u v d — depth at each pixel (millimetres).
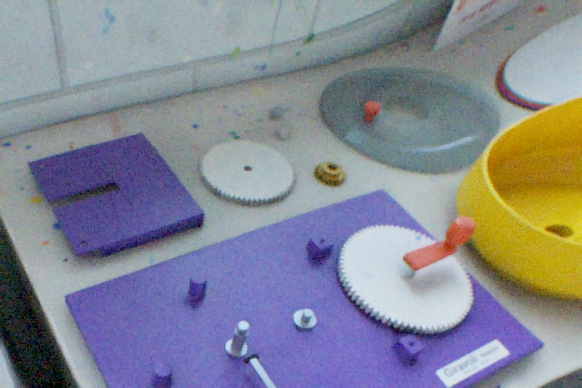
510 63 698
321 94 672
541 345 435
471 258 515
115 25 536
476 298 461
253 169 560
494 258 478
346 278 453
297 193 553
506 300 485
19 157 567
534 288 474
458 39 744
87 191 539
